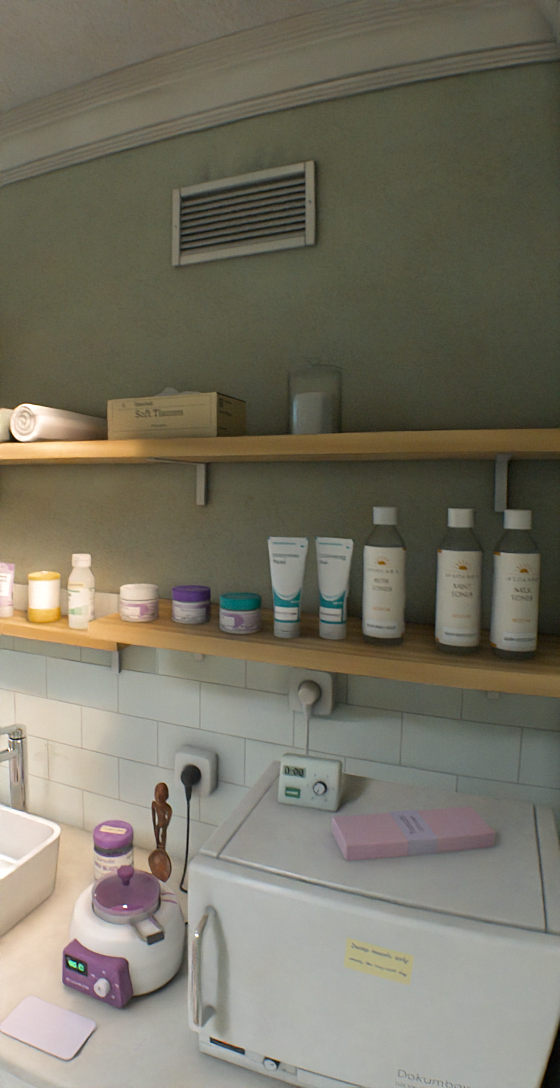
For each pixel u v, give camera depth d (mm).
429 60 980
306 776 858
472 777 1000
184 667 1228
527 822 786
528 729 961
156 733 1261
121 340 1279
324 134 1081
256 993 680
